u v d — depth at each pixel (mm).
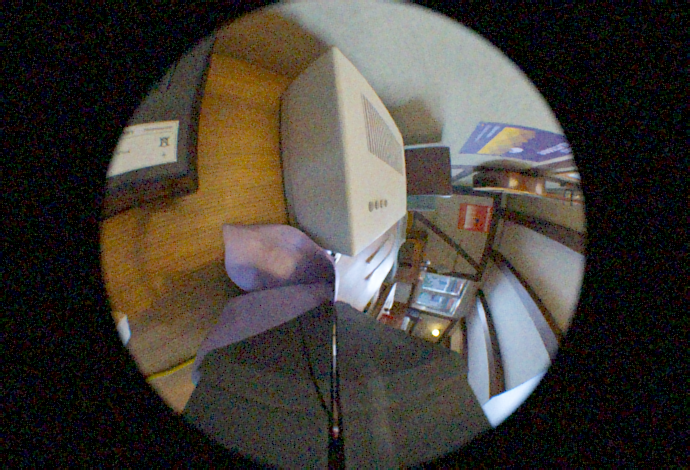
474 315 1564
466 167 506
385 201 146
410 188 360
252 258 94
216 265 85
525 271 600
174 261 51
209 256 79
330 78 56
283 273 124
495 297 1104
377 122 114
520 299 519
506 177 286
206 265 77
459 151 326
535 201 469
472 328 1433
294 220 138
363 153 94
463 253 1806
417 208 756
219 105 51
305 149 96
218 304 84
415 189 351
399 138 212
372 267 415
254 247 96
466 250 1757
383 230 154
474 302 1748
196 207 66
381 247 458
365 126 93
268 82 75
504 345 505
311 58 64
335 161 83
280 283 119
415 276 2072
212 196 76
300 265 135
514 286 679
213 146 64
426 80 86
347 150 77
